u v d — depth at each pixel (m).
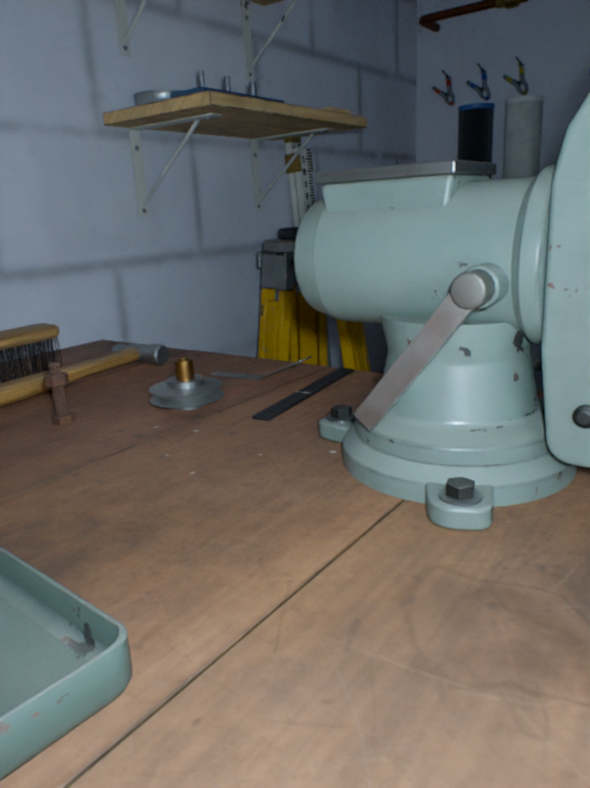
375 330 1.790
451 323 0.368
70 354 0.920
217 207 1.215
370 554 0.349
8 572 0.322
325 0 1.406
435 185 0.396
